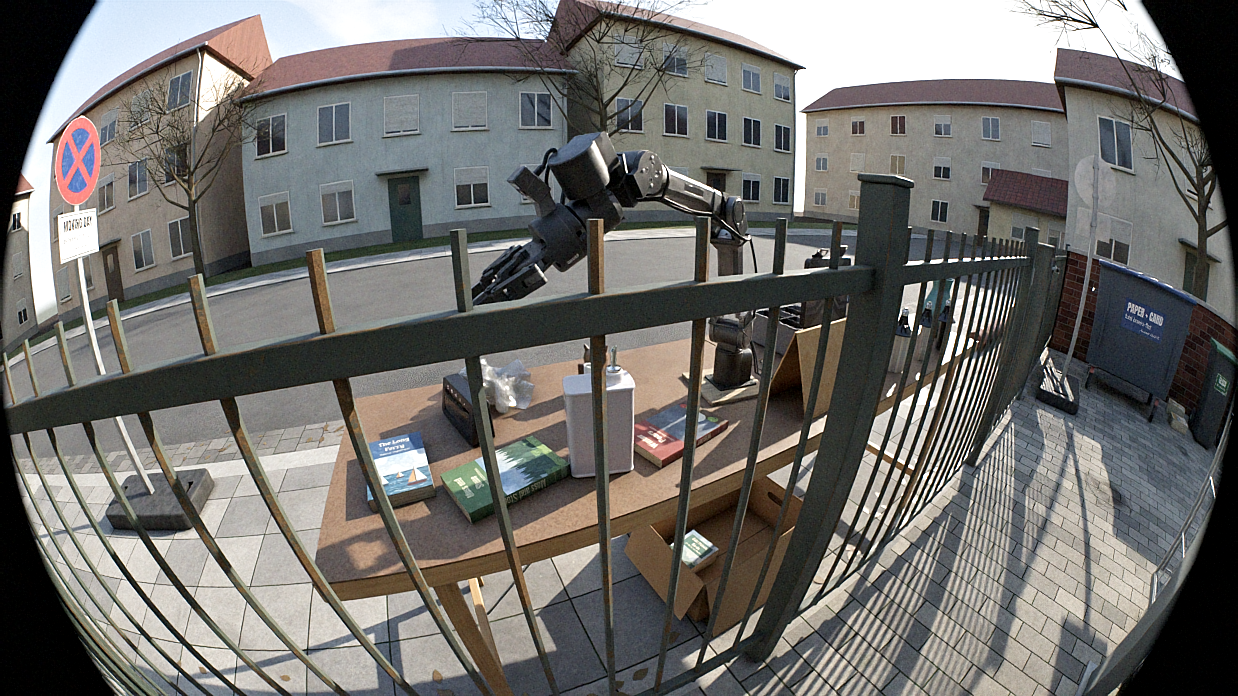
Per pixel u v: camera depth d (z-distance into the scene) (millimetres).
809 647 876
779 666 835
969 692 538
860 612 952
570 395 573
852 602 996
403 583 426
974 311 829
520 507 558
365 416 778
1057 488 1161
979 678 564
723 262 803
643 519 571
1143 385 1338
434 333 282
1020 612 700
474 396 317
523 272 418
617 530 555
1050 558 832
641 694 690
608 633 514
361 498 540
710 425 738
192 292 187
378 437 708
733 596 990
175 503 1001
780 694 749
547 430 761
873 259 506
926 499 1178
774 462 678
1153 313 1205
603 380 366
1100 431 1419
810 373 769
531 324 314
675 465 657
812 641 893
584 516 545
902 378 687
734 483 642
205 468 1288
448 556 457
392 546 458
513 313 305
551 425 778
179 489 206
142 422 176
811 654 852
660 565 1098
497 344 306
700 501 617
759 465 658
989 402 1313
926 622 838
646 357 1099
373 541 460
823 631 918
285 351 232
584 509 559
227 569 240
